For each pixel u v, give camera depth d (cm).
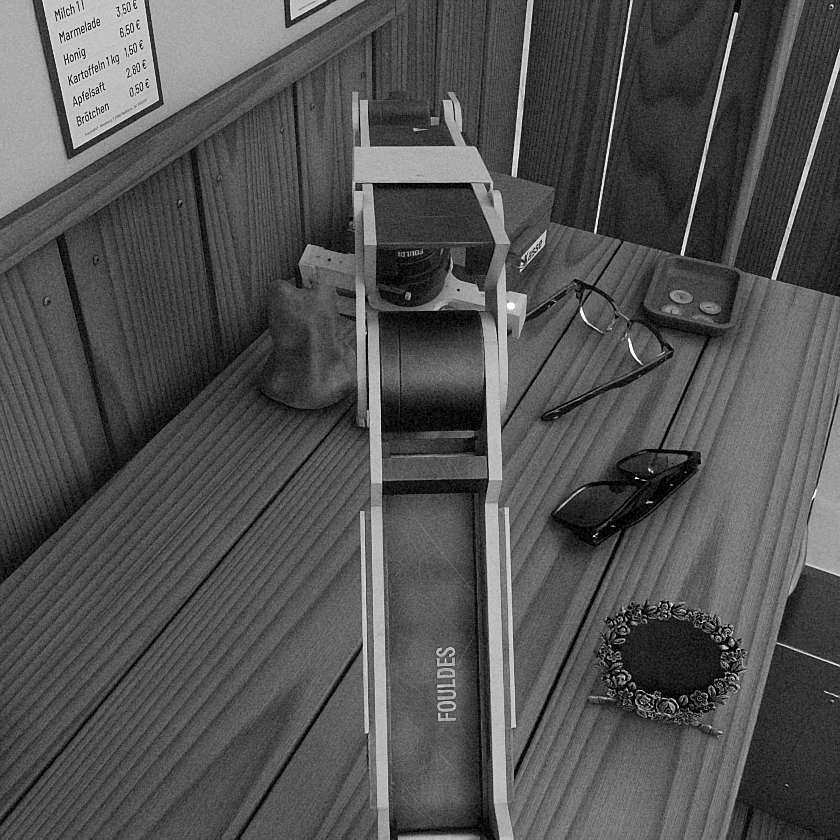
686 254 167.4
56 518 85.1
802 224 155.2
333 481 85.1
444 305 77.4
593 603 75.7
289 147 101.5
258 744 65.8
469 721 46.7
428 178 48.5
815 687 133.4
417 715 46.5
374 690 43.5
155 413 94.2
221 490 83.9
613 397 94.8
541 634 73.3
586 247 116.0
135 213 82.3
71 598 74.6
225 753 65.2
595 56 153.9
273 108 96.5
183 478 84.8
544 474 86.4
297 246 109.6
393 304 76.8
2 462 76.7
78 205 71.5
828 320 105.8
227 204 94.4
